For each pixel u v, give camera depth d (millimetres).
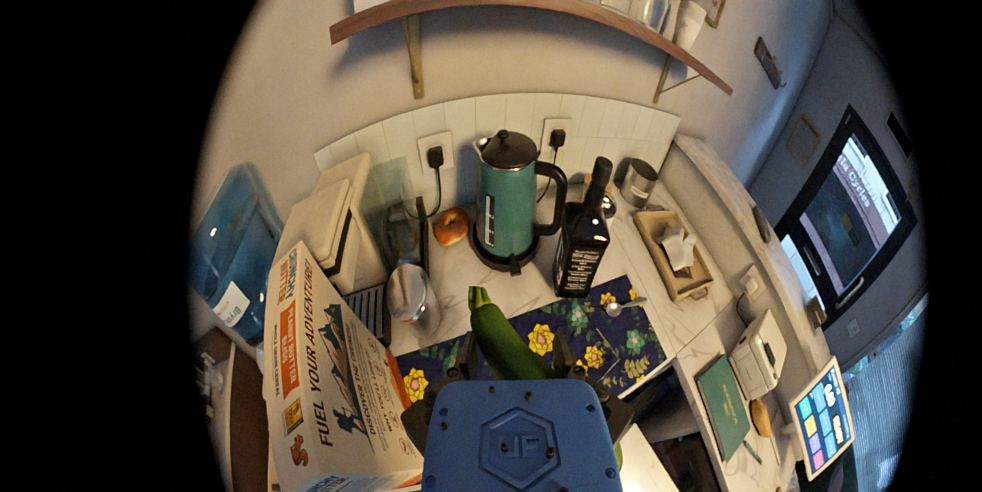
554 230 516
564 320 501
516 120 503
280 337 84
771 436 414
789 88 749
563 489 73
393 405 258
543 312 501
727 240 662
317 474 61
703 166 674
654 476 502
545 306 509
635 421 1173
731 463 381
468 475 75
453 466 77
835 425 209
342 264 226
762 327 455
